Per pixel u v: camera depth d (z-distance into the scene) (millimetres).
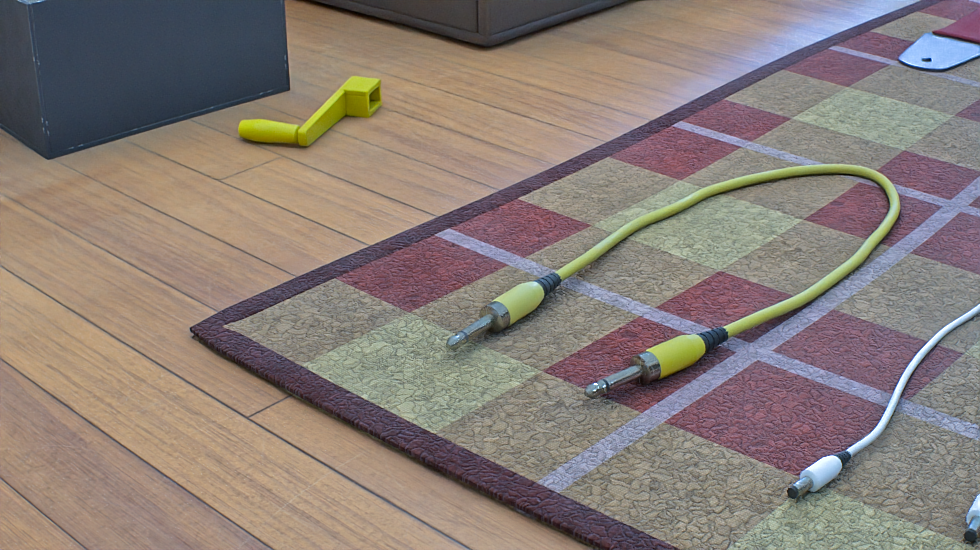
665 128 886
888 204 779
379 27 1111
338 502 541
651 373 600
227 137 895
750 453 558
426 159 857
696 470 548
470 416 586
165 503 539
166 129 911
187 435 583
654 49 1053
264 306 674
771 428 574
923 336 642
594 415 586
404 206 794
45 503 538
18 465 562
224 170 845
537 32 1094
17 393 613
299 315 667
